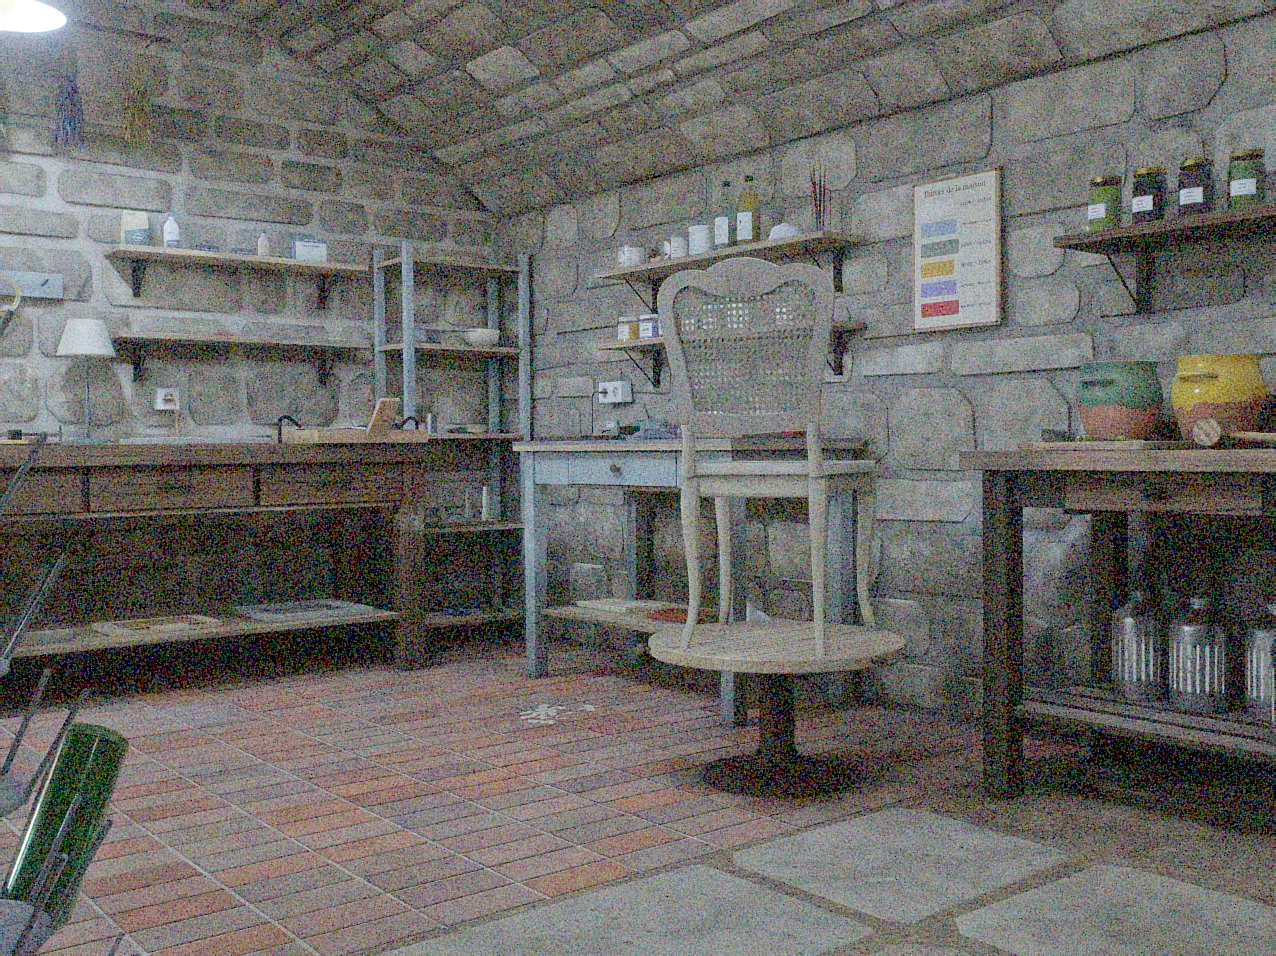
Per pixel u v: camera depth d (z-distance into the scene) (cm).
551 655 524.7
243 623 466.3
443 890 246.9
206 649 509.2
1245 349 319.8
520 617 566.3
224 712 416.3
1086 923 226.9
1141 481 279.3
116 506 422.3
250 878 254.8
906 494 405.7
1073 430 360.1
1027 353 369.3
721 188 470.8
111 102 484.0
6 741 377.1
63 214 473.7
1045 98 362.9
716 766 332.6
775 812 297.4
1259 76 316.2
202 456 436.3
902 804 303.7
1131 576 345.3
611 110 479.2
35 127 467.1
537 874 255.6
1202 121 328.9
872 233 413.9
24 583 468.1
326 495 468.8
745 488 309.2
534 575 469.7
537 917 232.3
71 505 413.5
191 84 502.5
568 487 550.3
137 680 475.7
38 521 470.8
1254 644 290.4
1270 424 310.6
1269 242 316.2
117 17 484.6
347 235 546.6
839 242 415.0
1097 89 350.5
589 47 447.8
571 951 216.5
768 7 392.0
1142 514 342.7
